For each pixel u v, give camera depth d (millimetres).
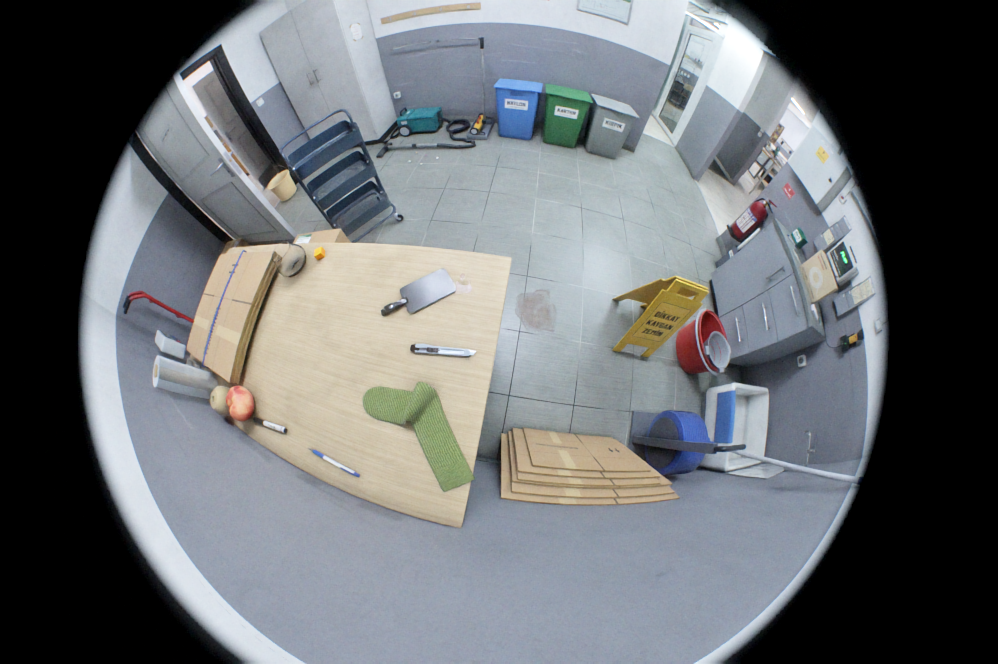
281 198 1744
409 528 357
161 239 560
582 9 542
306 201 1769
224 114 761
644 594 163
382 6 566
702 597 98
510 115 1636
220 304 496
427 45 1123
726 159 1830
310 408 467
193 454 201
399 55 1207
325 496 364
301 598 100
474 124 1993
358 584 168
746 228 1053
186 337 1006
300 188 1854
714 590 97
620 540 358
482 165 1760
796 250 549
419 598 176
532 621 151
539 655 90
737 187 1922
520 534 405
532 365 1289
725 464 792
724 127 1009
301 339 515
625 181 1721
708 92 946
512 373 1280
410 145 1839
